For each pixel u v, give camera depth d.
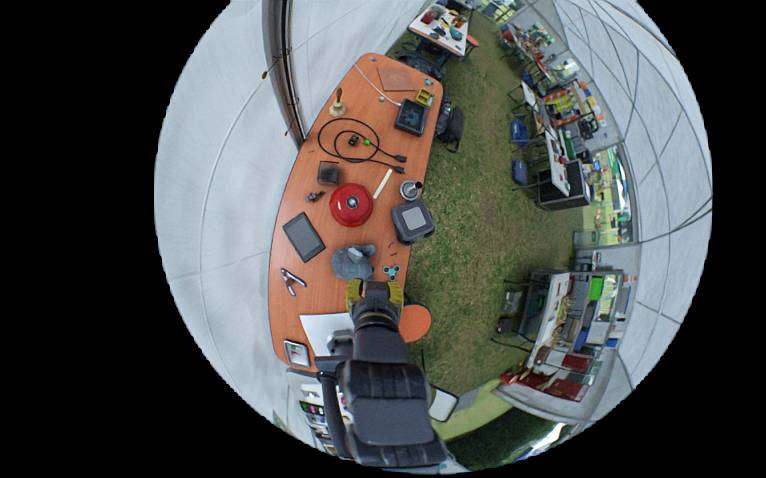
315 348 0.409
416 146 0.848
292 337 0.379
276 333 0.342
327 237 0.578
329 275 0.549
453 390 1.303
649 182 1.674
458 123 1.689
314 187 0.583
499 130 2.527
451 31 1.270
